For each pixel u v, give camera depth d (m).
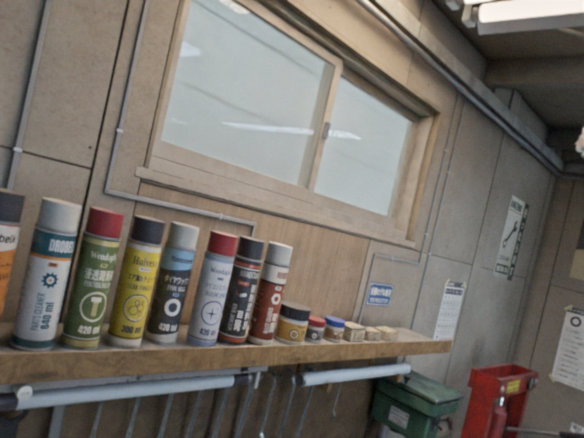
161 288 0.991
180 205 1.118
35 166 0.890
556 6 0.908
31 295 0.787
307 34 1.383
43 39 0.857
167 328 0.994
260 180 1.350
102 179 0.980
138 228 0.913
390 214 1.928
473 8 1.022
